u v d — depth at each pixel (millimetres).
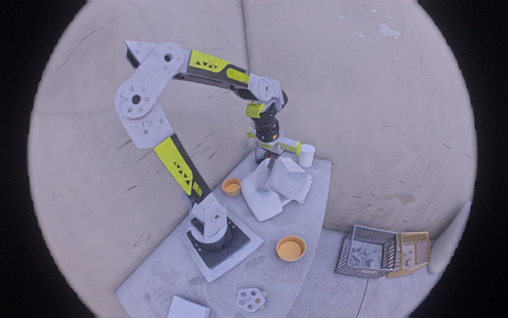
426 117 251
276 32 449
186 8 234
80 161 132
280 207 433
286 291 221
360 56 341
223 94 506
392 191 502
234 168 677
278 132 386
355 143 533
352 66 383
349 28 295
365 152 522
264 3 375
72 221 88
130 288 163
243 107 643
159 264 274
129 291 151
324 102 525
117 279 156
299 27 394
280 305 189
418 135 314
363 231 669
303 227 376
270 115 321
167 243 344
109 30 93
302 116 609
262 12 409
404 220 492
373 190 573
